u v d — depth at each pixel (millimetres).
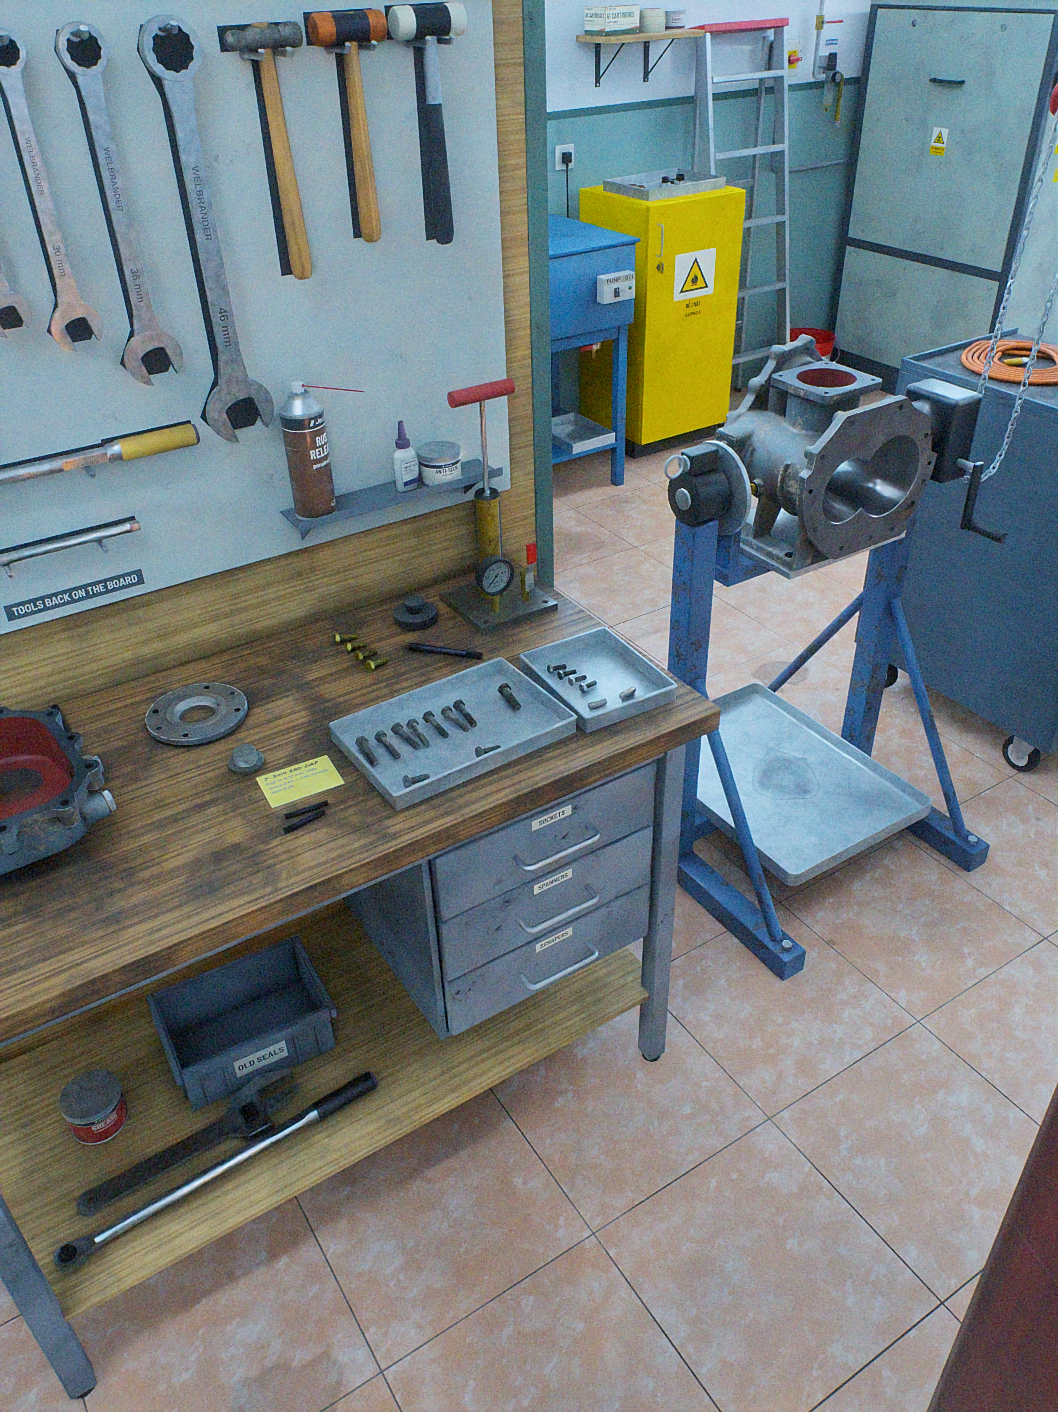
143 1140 1807
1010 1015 2210
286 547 1780
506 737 1602
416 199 1623
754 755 2715
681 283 4242
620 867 1779
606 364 4543
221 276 1489
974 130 4379
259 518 1730
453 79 1569
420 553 1968
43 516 1548
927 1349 1695
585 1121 2038
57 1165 1774
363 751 1583
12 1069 1929
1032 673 2644
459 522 1982
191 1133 1815
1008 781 2813
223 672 1772
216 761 1578
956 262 4641
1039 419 2408
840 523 2077
